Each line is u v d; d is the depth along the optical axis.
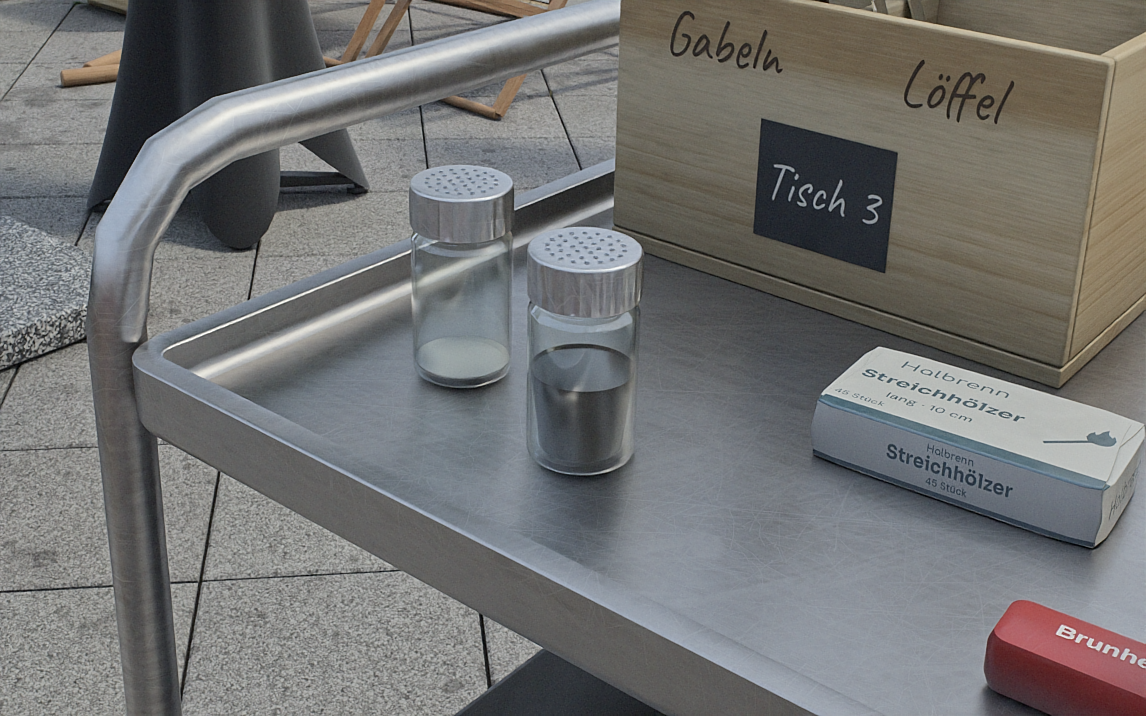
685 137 0.701
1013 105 0.593
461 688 1.903
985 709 0.427
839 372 0.622
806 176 0.664
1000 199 0.607
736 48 0.669
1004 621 0.432
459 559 0.476
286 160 3.771
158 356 0.577
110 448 0.601
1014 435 0.528
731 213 0.696
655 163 0.717
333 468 0.506
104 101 4.186
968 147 0.610
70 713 1.836
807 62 0.648
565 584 0.448
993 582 0.485
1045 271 0.603
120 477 0.606
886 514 0.521
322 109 0.638
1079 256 0.594
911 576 0.487
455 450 0.553
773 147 0.670
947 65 0.606
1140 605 0.476
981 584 0.484
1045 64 0.580
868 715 0.396
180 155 0.586
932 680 0.438
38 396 2.582
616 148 0.730
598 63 4.736
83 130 3.943
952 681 0.438
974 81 0.600
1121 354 0.647
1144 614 0.472
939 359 0.637
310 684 1.901
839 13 0.631
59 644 1.959
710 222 0.705
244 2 3.173
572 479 0.536
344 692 1.889
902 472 0.535
